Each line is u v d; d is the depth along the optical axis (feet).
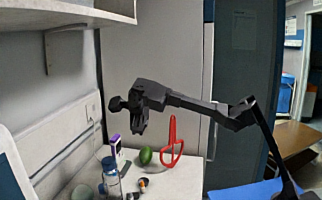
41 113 1.956
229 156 5.393
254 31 4.310
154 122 3.134
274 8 3.985
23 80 1.667
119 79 3.083
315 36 14.267
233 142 5.247
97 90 3.065
